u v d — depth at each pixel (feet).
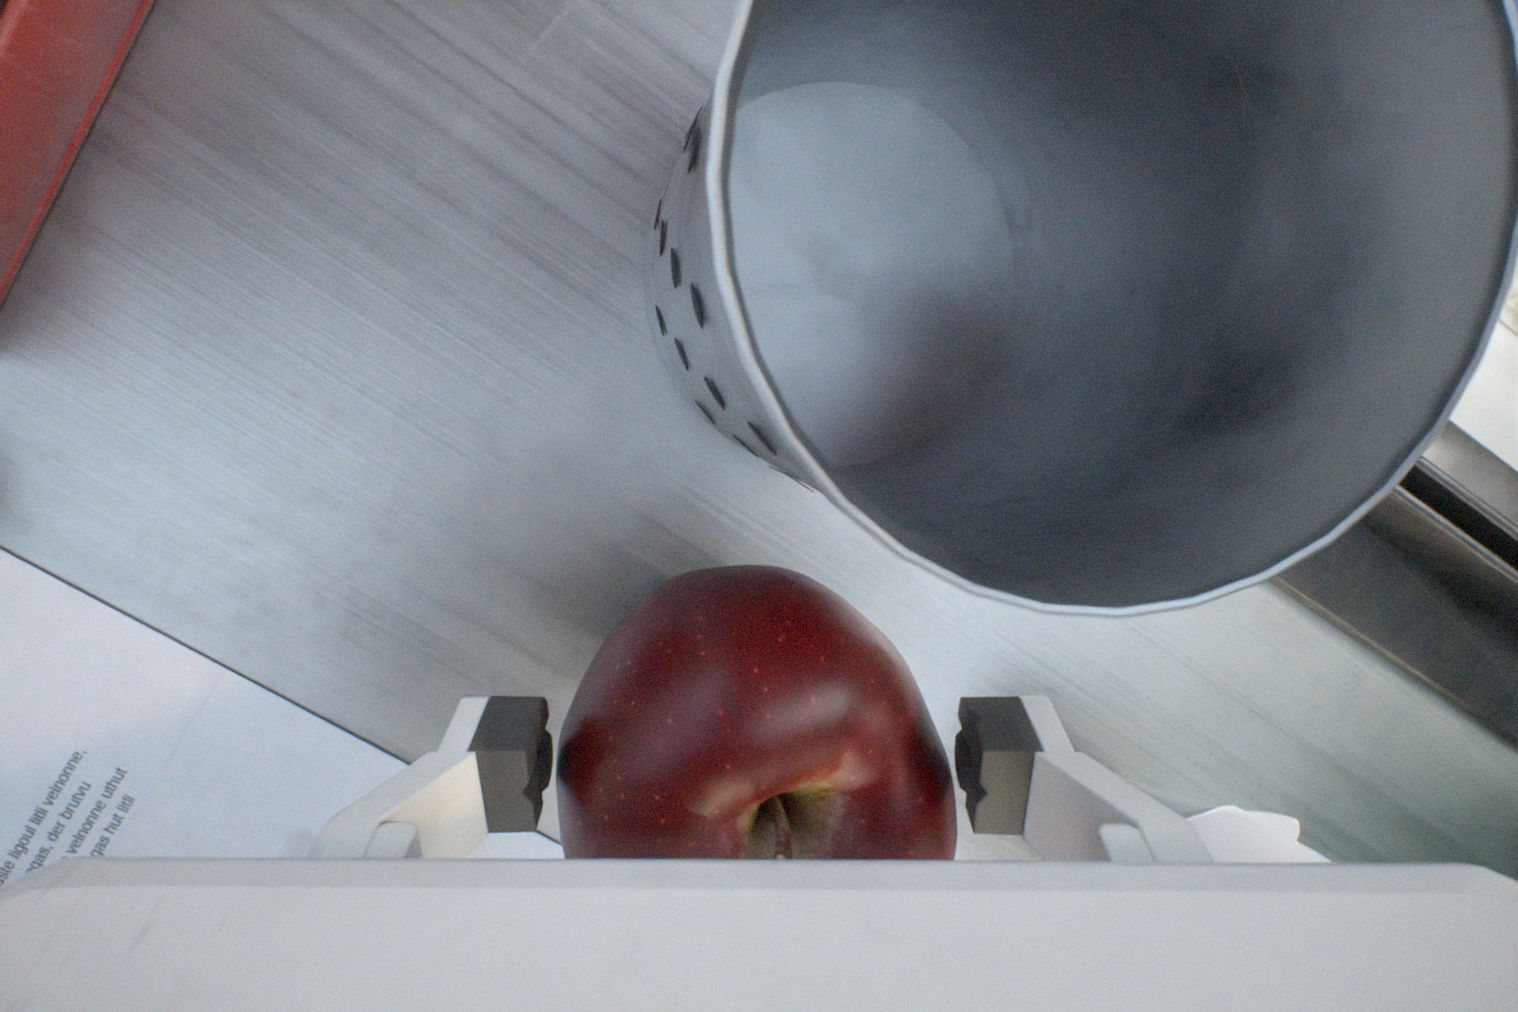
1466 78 0.362
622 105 0.699
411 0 0.666
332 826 0.445
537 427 0.725
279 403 0.694
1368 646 0.860
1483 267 0.367
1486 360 0.842
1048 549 0.428
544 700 0.548
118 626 0.697
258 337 0.685
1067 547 0.428
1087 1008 0.326
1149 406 0.529
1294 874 0.379
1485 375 0.845
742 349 0.318
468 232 0.696
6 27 0.530
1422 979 0.333
